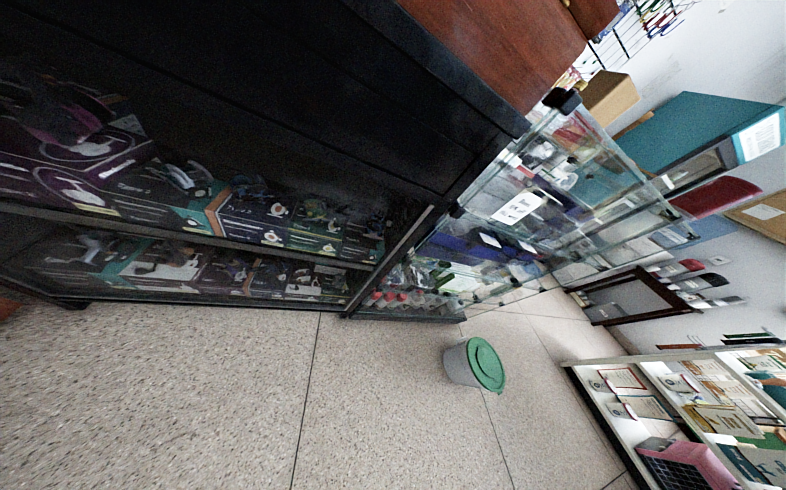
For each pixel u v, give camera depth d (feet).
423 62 0.584
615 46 4.413
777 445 4.393
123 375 1.771
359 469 2.061
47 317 1.794
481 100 0.678
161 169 1.214
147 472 1.542
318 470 1.928
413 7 0.514
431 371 3.127
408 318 3.268
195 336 2.129
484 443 2.813
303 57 0.573
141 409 1.702
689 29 4.356
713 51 4.713
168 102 1.483
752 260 5.638
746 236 5.785
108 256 1.694
